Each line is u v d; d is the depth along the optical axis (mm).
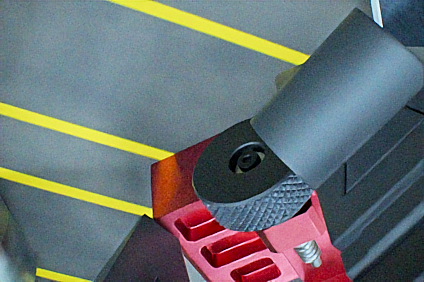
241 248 186
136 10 163
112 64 171
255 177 141
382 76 84
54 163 187
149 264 162
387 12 158
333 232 78
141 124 182
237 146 150
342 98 86
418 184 73
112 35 166
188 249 180
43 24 163
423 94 82
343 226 78
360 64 85
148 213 199
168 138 185
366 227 76
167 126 183
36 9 161
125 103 178
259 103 181
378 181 78
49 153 185
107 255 209
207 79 176
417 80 83
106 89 175
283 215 141
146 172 192
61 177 190
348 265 74
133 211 198
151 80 175
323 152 87
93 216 199
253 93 179
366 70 85
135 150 186
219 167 148
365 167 82
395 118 83
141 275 157
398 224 71
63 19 163
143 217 173
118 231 204
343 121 86
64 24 164
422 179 73
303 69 91
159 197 178
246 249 185
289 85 91
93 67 171
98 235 204
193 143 187
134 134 184
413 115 81
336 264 175
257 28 168
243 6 165
